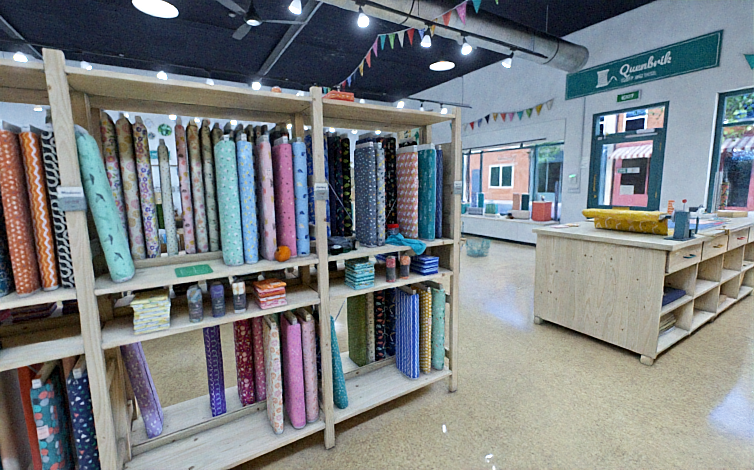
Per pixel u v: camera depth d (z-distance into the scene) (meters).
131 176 1.441
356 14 5.535
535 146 7.354
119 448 1.402
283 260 1.496
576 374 2.337
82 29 5.893
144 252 1.507
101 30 5.942
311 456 1.672
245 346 1.768
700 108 4.924
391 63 7.834
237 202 1.432
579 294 2.834
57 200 1.137
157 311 1.276
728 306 3.302
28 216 1.116
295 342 1.599
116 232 1.217
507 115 7.745
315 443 1.756
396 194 2.179
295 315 1.730
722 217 3.735
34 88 1.220
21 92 1.267
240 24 5.810
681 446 1.695
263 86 9.422
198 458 1.490
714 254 2.828
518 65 7.400
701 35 4.851
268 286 1.491
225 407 1.757
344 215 2.082
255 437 1.608
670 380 2.249
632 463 1.599
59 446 1.213
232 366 2.518
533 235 6.842
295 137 1.726
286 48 6.867
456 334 2.122
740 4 4.501
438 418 1.926
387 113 1.765
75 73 1.068
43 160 1.142
